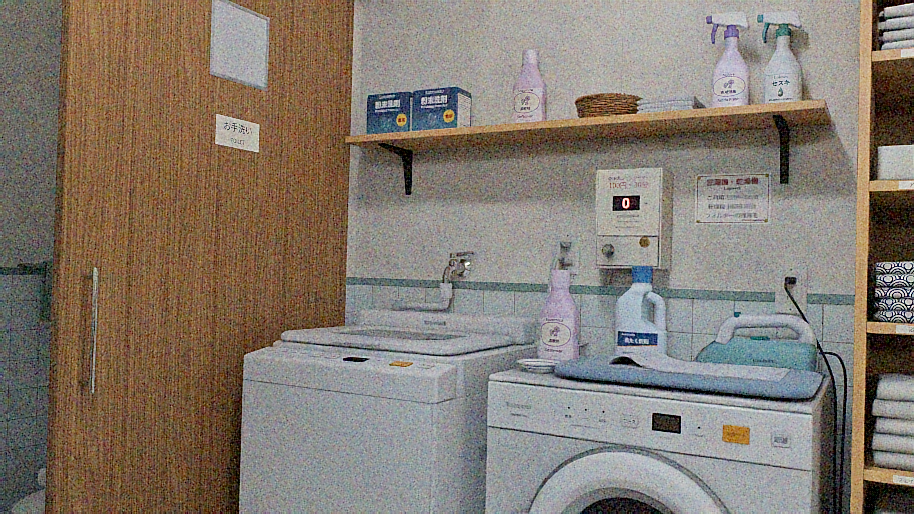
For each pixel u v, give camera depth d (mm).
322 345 1883
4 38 2523
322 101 2260
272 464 1831
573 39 2124
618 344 1840
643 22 2027
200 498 1883
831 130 1798
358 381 1711
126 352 1693
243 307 1998
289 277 2149
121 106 1672
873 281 1734
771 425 1346
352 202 2457
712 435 1395
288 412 1810
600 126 1898
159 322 1769
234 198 1964
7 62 2533
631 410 1471
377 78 2452
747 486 1367
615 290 2043
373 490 1684
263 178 2053
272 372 1838
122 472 1689
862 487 1398
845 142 1783
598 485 1463
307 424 1781
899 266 1397
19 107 2571
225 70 1929
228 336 1954
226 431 1953
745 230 1887
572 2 2128
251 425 1868
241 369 1995
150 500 1755
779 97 1776
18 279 2578
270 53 2068
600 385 1511
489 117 2248
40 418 2653
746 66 1790
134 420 1714
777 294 1840
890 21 1418
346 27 2352
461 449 1708
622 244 1922
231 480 1971
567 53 2132
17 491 2586
